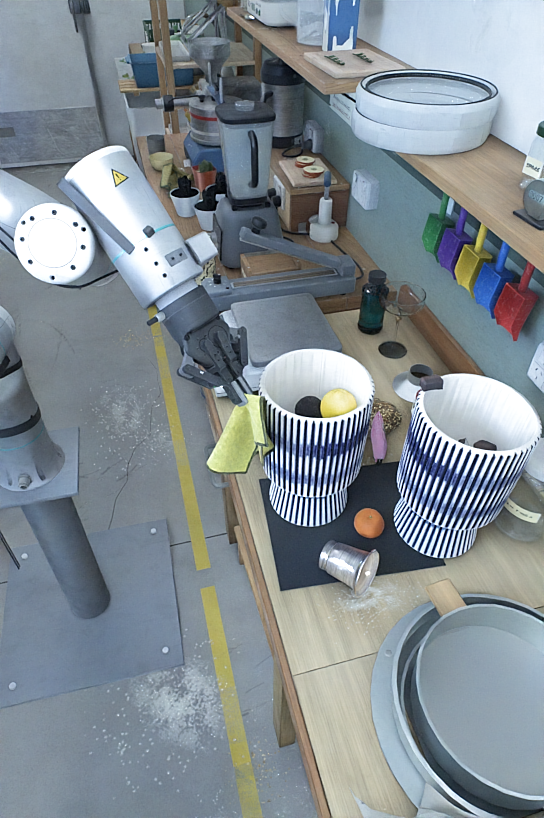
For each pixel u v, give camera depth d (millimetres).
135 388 2582
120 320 2984
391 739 752
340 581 923
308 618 878
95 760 1486
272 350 1230
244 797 1427
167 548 1947
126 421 2423
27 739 1521
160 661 1663
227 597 1827
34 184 4327
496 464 766
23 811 1403
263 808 1410
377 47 1435
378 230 1619
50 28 4018
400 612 886
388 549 967
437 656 822
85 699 1596
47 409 2476
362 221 1718
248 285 1461
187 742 1518
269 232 1578
